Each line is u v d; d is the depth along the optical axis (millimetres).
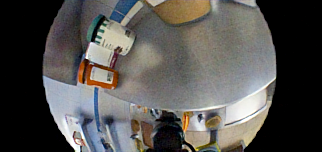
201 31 52
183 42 64
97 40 90
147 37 118
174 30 77
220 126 208
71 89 260
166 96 61
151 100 71
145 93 81
